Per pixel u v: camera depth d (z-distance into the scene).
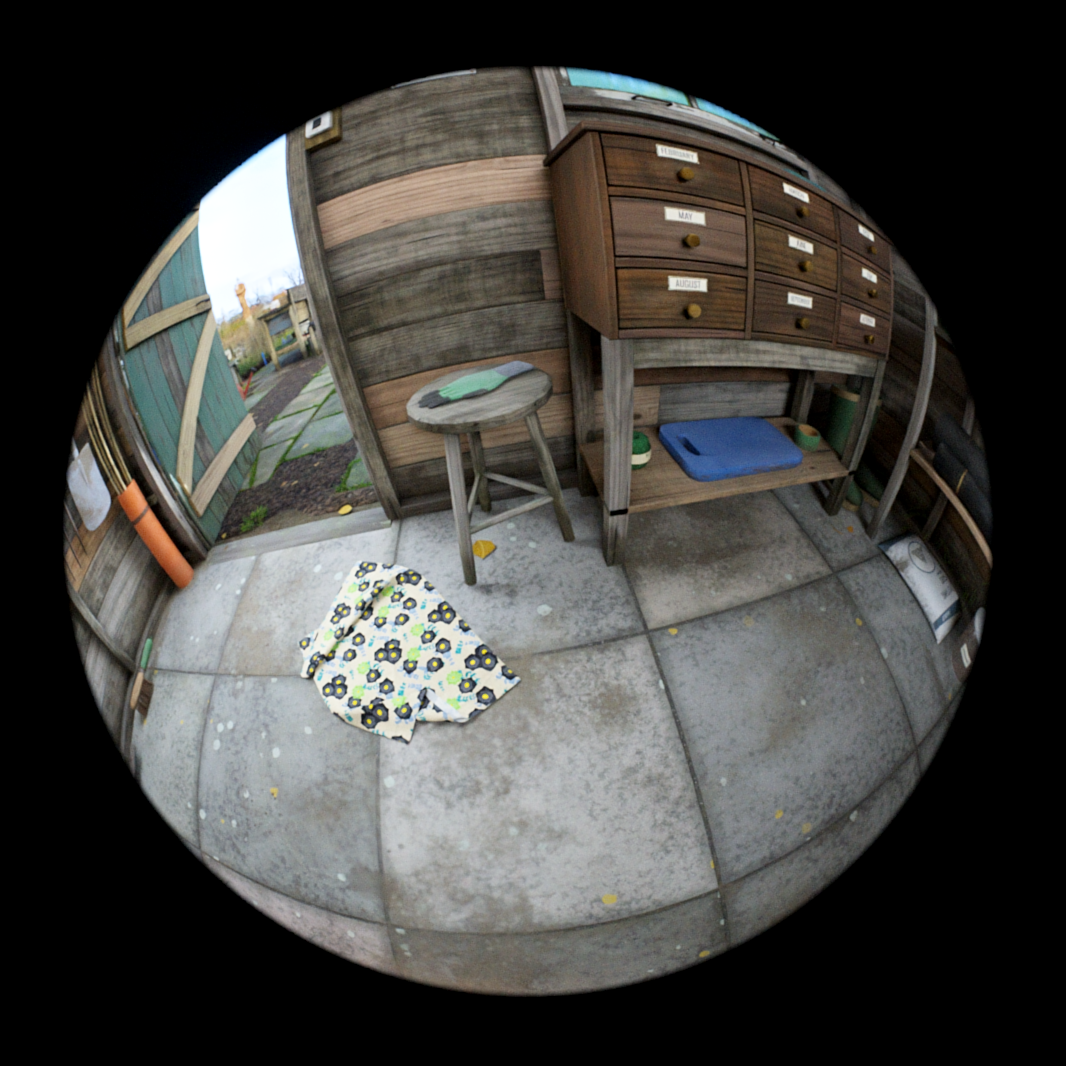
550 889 0.420
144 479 0.894
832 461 0.861
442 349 0.884
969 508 0.390
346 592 0.968
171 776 0.488
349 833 0.500
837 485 0.888
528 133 0.494
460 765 0.618
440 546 1.063
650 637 0.781
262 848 0.426
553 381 0.988
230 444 1.447
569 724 0.663
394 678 0.767
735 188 0.349
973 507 0.369
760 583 0.828
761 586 0.821
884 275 0.392
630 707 0.670
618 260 0.461
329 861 0.443
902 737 0.410
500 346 0.903
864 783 0.388
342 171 0.484
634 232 0.428
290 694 0.741
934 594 0.578
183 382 1.039
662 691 0.683
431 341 0.863
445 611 0.892
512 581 0.943
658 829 0.480
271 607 0.954
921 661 0.517
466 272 0.751
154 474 0.862
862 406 0.698
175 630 0.899
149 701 0.657
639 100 0.379
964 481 0.399
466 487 1.175
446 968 0.268
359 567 1.033
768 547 0.906
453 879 0.441
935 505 0.669
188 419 1.074
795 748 0.519
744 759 0.539
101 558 0.646
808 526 0.937
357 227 0.615
